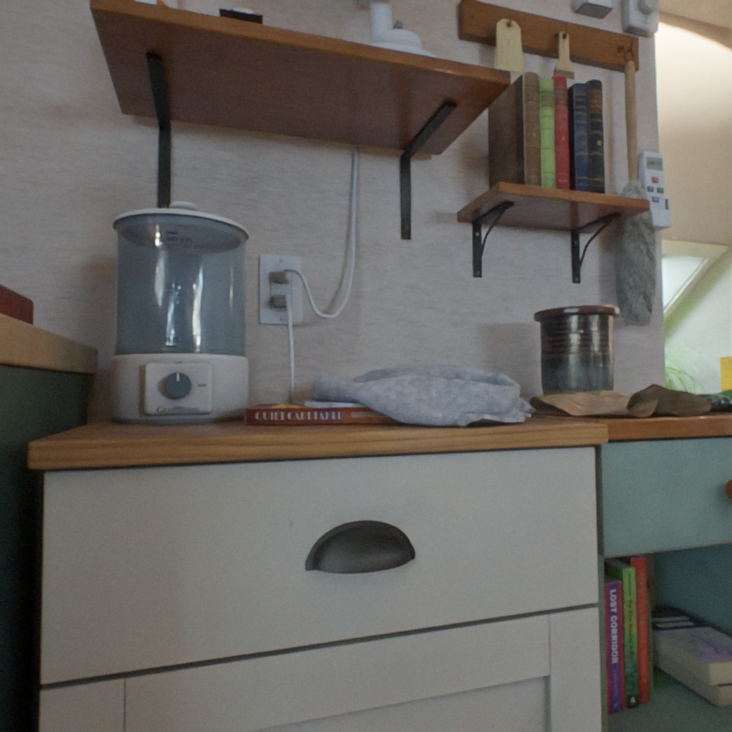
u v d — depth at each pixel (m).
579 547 0.557
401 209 0.947
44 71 0.796
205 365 0.598
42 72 0.795
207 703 0.446
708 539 0.673
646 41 1.131
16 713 0.490
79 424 0.728
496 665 0.524
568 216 0.960
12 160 0.778
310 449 0.468
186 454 0.438
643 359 1.094
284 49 0.653
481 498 0.527
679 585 0.984
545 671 0.540
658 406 0.680
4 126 0.777
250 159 0.879
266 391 0.870
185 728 0.440
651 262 1.018
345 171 0.925
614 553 0.631
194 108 0.789
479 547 0.524
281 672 0.464
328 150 0.918
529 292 1.022
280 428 0.519
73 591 0.421
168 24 0.607
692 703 0.751
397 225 0.949
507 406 0.563
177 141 0.846
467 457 0.524
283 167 0.894
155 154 0.836
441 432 0.505
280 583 0.467
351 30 0.939
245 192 0.874
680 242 3.351
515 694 0.538
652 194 1.085
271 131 0.861
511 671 0.529
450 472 0.519
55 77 0.800
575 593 0.554
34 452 0.407
